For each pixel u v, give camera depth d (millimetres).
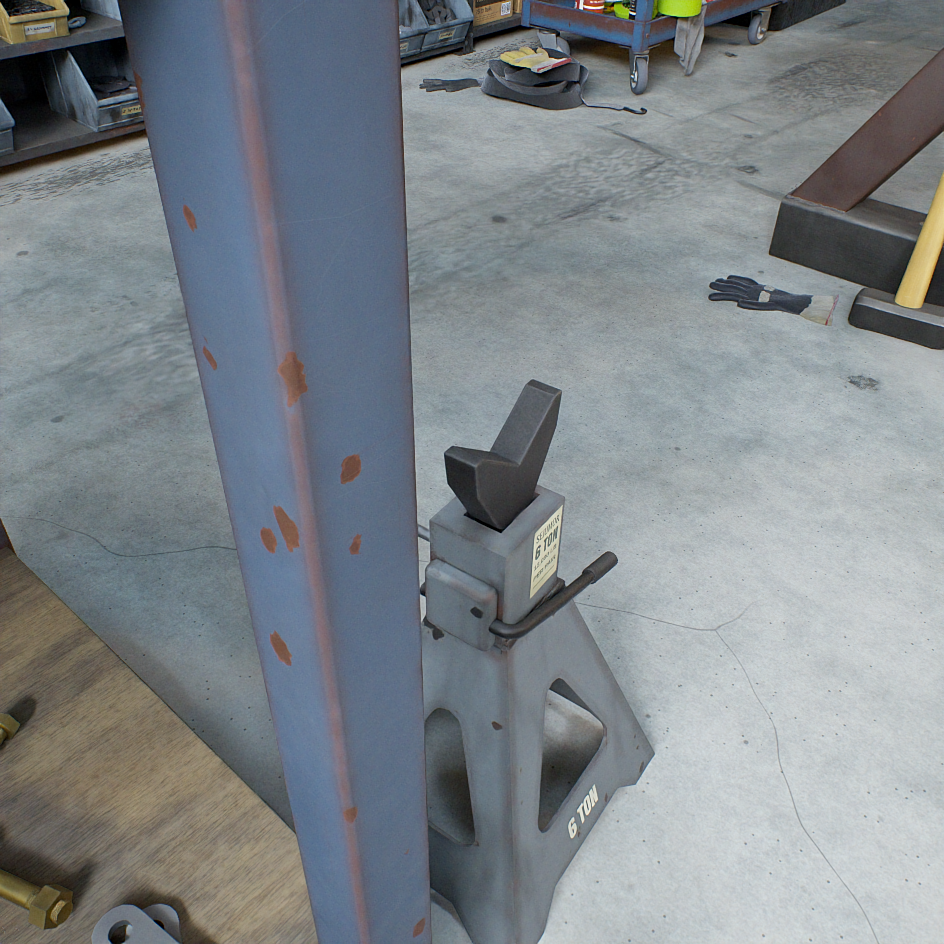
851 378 1525
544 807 901
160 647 1053
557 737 964
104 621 1083
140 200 2071
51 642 751
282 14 197
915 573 1165
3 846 614
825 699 1008
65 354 1550
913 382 1517
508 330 1636
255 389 261
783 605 1118
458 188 2157
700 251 1903
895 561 1182
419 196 2116
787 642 1072
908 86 1576
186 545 1187
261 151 208
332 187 228
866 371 1542
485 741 728
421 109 2617
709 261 1867
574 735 966
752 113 2622
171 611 1097
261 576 326
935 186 2197
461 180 2197
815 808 905
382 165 238
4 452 1336
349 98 220
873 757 952
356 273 248
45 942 566
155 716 695
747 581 1149
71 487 1276
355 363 264
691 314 1691
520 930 770
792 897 835
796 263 1857
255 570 327
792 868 856
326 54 210
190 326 270
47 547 1181
